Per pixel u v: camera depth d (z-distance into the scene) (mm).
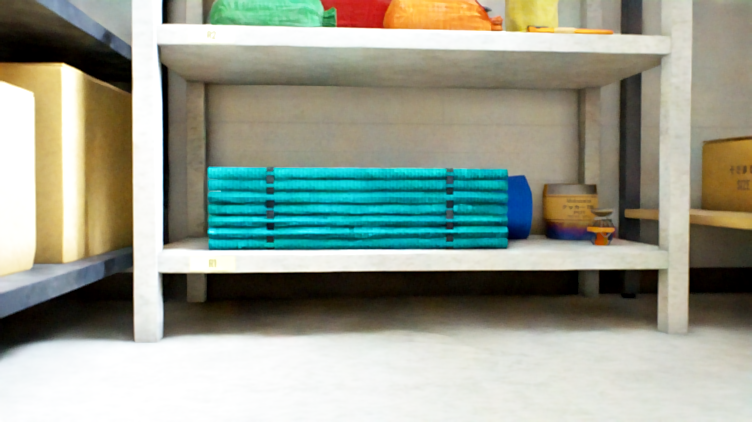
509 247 1141
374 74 1273
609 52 1065
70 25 901
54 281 834
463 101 1460
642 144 1497
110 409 708
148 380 815
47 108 957
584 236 1308
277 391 771
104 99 1122
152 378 823
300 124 1431
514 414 694
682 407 717
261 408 711
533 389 780
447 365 886
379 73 1262
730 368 875
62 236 964
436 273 1463
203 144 1374
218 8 1096
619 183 1454
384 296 1453
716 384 803
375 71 1240
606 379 822
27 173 894
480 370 862
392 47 1035
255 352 954
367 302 1376
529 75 1280
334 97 1436
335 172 1078
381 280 1453
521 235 1311
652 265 1080
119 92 1197
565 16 1474
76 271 906
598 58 1112
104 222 1123
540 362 902
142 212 1007
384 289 1455
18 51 1072
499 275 1475
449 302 1378
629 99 1419
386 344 1005
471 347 987
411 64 1170
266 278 1432
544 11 1264
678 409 711
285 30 1020
